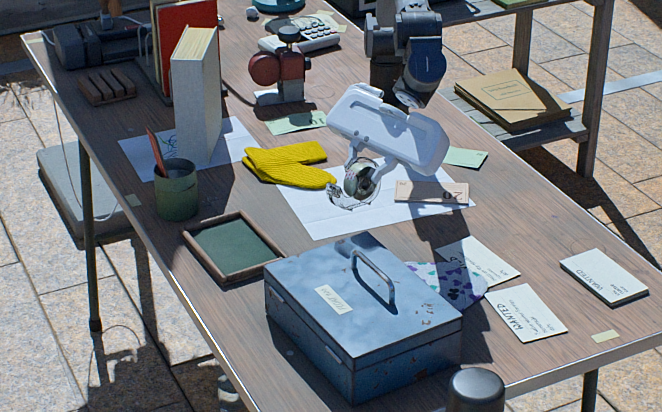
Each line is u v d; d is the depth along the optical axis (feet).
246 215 6.546
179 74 6.808
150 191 6.874
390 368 5.293
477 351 5.628
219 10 9.124
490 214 6.643
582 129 11.390
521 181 6.943
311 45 8.401
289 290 5.557
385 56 7.610
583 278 6.071
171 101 7.760
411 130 5.903
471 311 5.892
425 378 5.465
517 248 6.357
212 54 7.060
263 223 6.580
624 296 5.937
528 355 5.599
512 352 5.619
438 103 7.784
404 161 5.950
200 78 6.809
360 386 5.244
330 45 8.500
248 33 8.751
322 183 6.875
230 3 9.239
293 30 7.616
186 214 6.595
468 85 11.977
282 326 5.734
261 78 7.712
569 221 6.577
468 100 11.882
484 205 6.723
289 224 6.570
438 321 5.351
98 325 9.668
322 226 6.546
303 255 5.799
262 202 6.765
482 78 12.111
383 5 7.266
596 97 11.230
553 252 6.322
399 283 5.599
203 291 6.047
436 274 6.120
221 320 5.843
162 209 6.587
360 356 5.153
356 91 6.112
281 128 7.494
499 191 6.850
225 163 7.135
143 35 8.644
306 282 5.610
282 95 7.865
